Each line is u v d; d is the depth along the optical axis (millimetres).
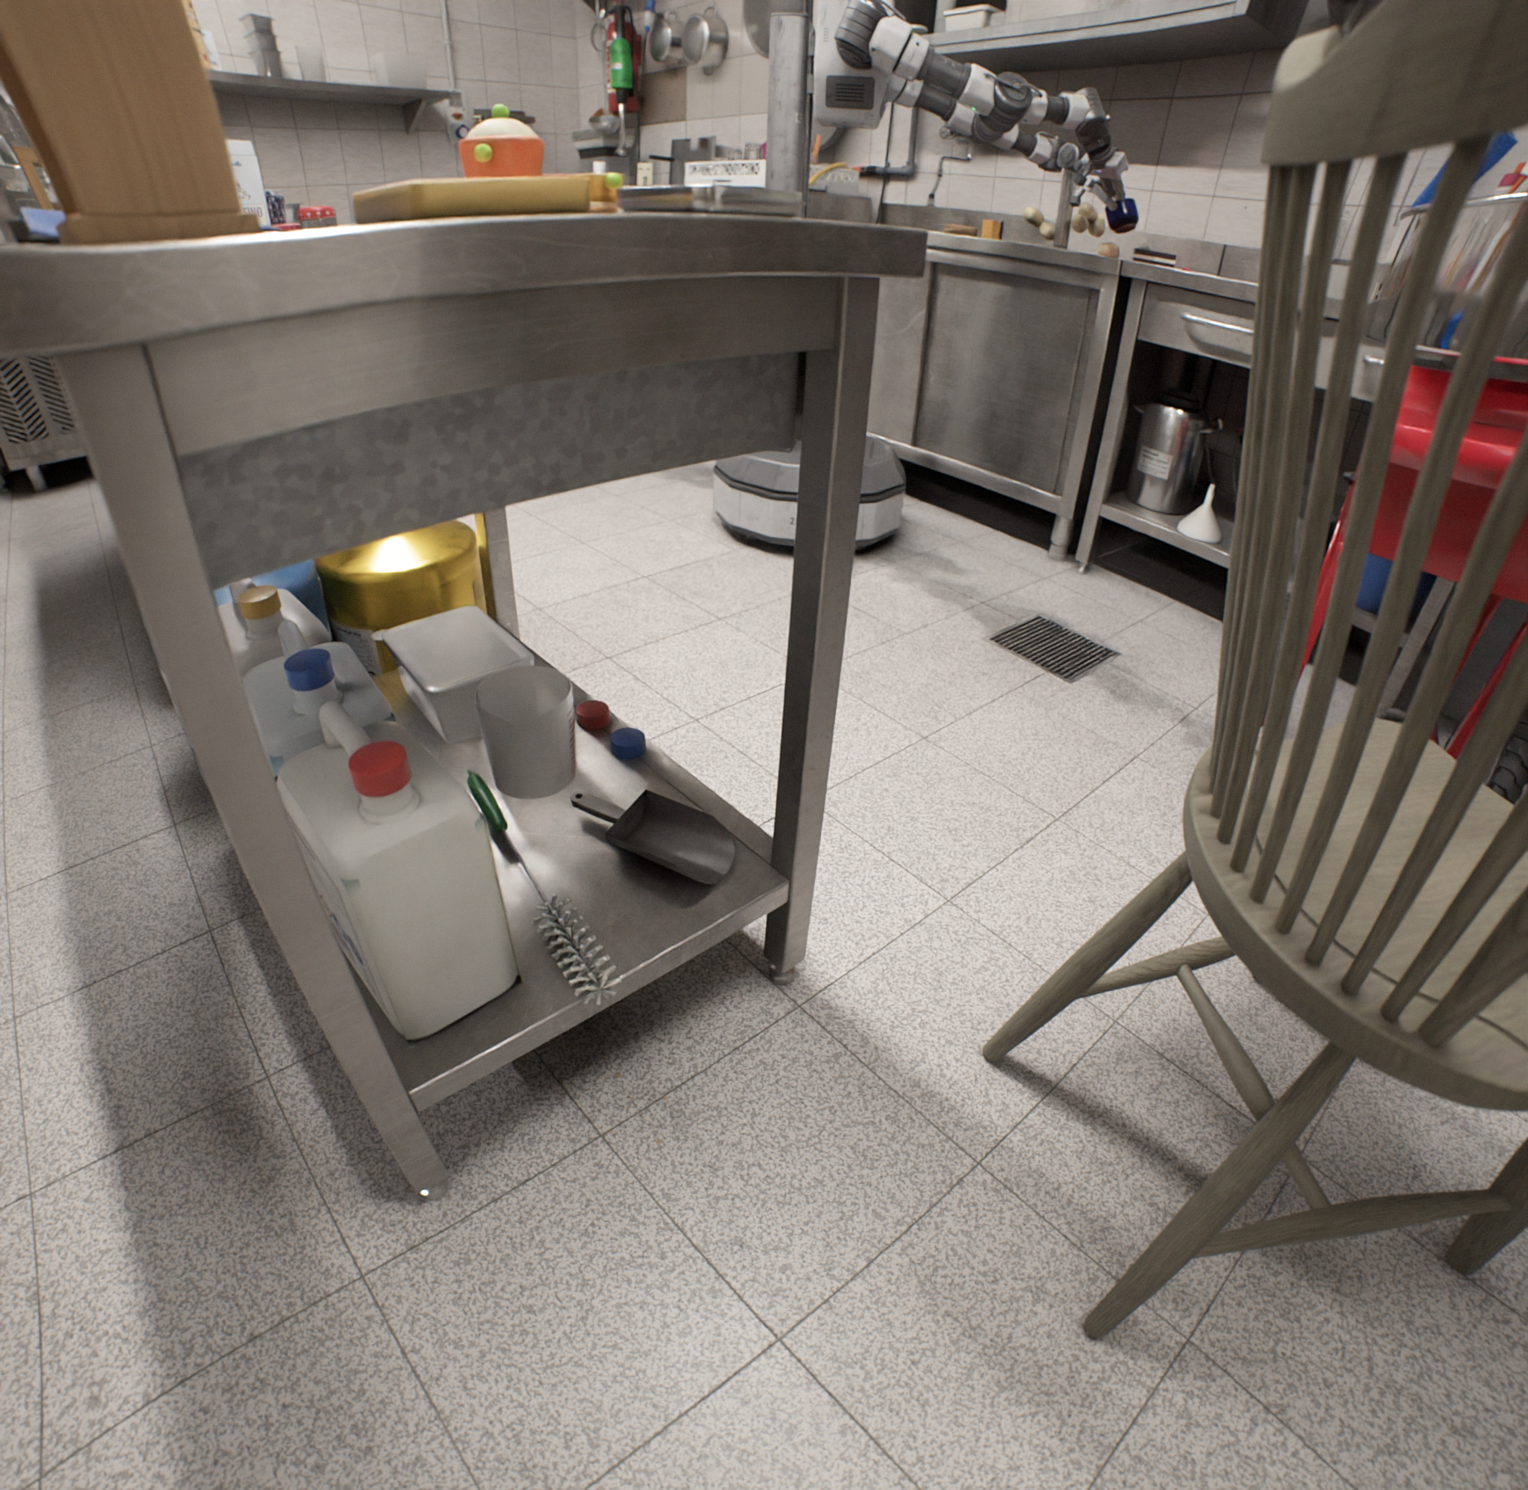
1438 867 616
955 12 2072
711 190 486
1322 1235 641
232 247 309
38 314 277
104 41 288
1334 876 601
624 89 3362
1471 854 628
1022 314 2048
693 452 622
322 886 716
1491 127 265
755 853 990
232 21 2896
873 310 599
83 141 297
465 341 430
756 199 510
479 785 1006
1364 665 407
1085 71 2113
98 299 287
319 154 3317
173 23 297
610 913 903
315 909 545
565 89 3838
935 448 2477
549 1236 794
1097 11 1765
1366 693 411
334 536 476
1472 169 280
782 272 507
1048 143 1904
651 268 449
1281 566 476
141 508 355
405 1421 629
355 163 3434
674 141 3470
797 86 1633
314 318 370
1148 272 1700
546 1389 665
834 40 1531
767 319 553
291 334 367
